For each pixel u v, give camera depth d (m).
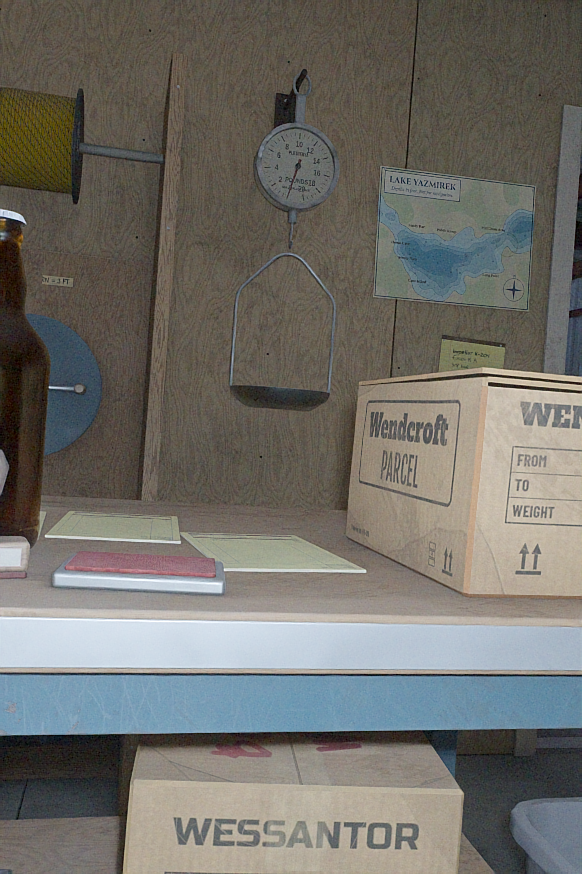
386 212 2.394
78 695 0.430
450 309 2.451
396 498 0.627
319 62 2.343
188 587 0.458
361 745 0.688
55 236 2.196
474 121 2.452
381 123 2.388
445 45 2.426
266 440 2.337
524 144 2.490
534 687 0.489
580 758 2.544
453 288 2.447
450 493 0.538
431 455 0.571
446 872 0.615
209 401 2.298
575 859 0.996
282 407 2.014
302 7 2.328
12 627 0.398
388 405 0.664
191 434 2.290
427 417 0.585
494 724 0.484
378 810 0.609
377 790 0.611
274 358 2.336
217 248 2.292
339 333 2.377
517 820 0.947
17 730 0.424
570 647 0.466
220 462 2.310
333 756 0.661
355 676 0.464
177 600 0.444
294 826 0.601
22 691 0.424
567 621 0.468
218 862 0.594
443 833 0.615
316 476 2.373
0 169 1.926
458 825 0.616
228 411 2.311
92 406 2.050
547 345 2.510
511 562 0.515
